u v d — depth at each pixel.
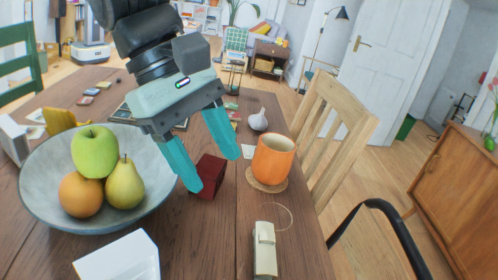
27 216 0.328
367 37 1.974
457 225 1.139
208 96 0.269
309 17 3.263
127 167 0.350
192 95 0.256
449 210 1.225
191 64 0.178
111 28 0.213
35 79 0.829
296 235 0.440
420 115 4.053
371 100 2.305
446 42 3.329
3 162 0.401
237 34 3.656
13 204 0.334
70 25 3.117
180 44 0.172
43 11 2.676
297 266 0.383
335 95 0.755
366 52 2.034
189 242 0.383
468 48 3.074
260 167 0.511
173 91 0.240
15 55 2.084
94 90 0.742
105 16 0.201
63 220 0.311
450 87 3.492
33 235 0.305
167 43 0.221
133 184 0.364
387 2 1.805
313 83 0.879
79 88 0.756
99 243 0.337
